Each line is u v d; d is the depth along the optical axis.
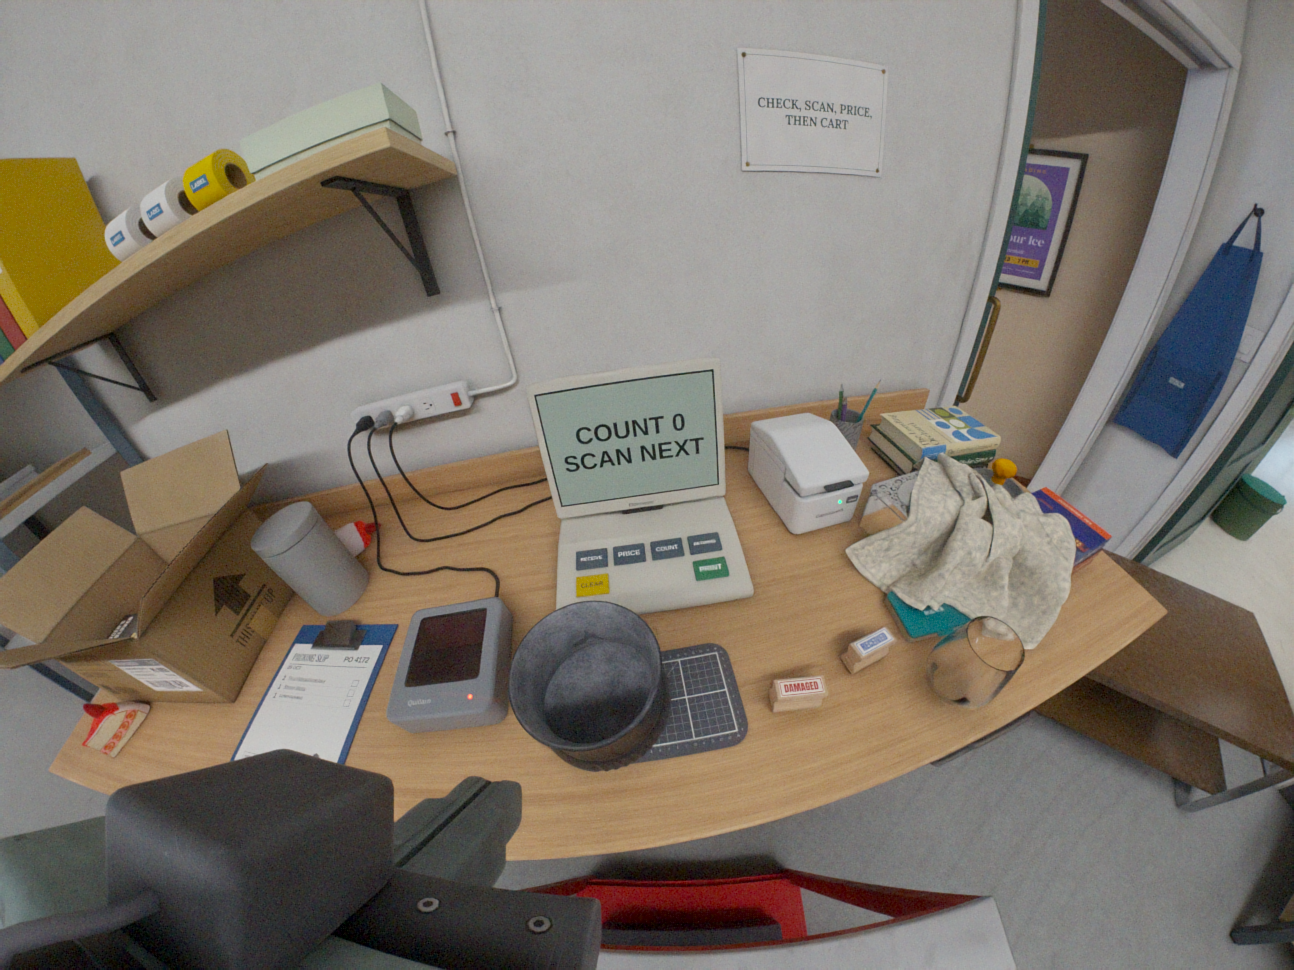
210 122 0.308
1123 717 0.655
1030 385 1.434
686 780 0.327
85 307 0.245
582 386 0.483
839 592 0.484
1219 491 0.881
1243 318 0.476
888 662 0.391
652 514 0.597
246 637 0.454
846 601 0.471
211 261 0.376
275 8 0.245
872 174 0.527
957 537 0.411
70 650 0.200
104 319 0.326
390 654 0.474
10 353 0.224
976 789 0.769
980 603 0.409
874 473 0.682
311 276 0.505
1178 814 0.459
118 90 0.213
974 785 0.779
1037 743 0.803
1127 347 0.872
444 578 0.590
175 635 0.334
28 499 0.327
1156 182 0.674
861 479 0.527
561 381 0.479
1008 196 0.537
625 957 0.190
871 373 0.800
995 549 0.398
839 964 0.165
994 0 0.310
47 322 0.229
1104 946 0.334
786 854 0.769
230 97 0.299
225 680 0.393
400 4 0.296
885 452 0.693
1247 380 0.510
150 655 0.298
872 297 0.683
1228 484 0.878
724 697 0.392
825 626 0.447
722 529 0.557
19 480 0.399
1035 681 0.321
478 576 0.588
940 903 0.201
